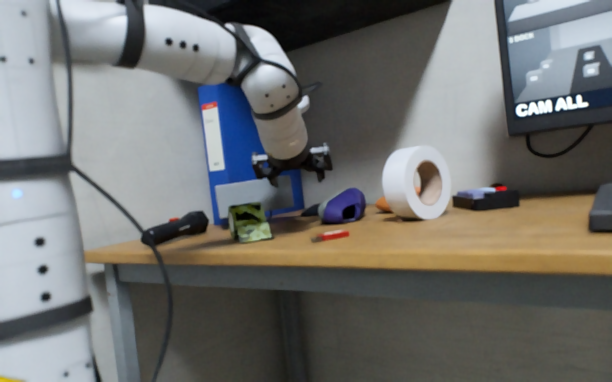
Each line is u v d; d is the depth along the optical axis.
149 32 0.472
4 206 0.343
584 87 0.711
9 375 0.345
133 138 1.006
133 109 1.012
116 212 0.958
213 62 0.519
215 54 0.517
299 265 0.565
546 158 0.938
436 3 1.025
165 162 1.070
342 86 1.187
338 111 1.199
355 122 1.174
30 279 0.350
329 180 1.232
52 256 0.362
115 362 0.930
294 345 1.268
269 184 0.923
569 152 0.914
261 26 1.039
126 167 0.986
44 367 0.354
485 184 1.008
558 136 0.922
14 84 0.352
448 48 1.029
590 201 0.719
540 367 0.977
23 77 0.357
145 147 1.029
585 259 0.393
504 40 0.764
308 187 1.273
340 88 1.191
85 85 0.926
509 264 0.428
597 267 0.389
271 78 0.562
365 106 1.154
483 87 0.994
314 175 1.258
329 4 0.954
